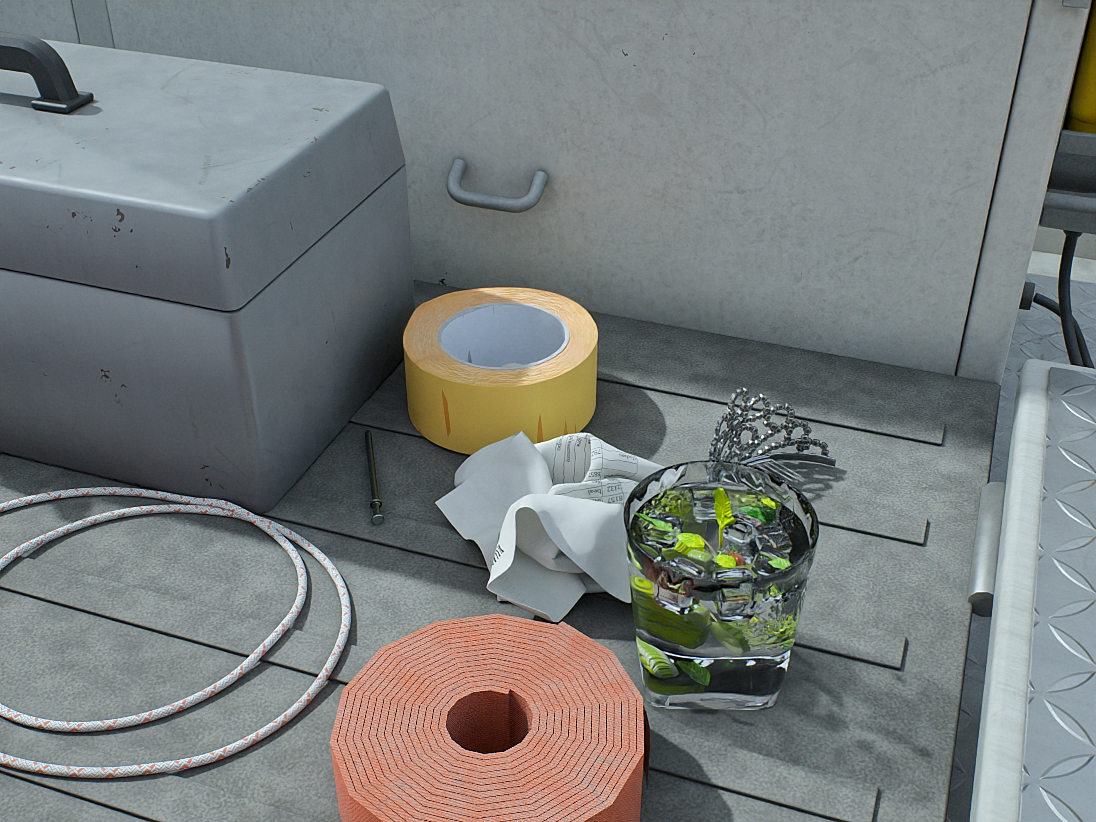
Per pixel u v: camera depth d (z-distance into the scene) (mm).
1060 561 635
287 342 709
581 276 914
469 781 513
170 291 660
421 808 502
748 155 823
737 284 875
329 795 567
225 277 647
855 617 662
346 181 743
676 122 828
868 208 815
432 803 504
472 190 907
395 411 813
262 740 593
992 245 800
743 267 866
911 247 819
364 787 511
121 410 719
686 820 557
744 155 824
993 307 821
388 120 784
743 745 591
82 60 816
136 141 706
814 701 614
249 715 606
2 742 589
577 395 777
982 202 788
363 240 774
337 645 634
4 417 757
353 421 805
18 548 695
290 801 565
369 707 546
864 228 823
